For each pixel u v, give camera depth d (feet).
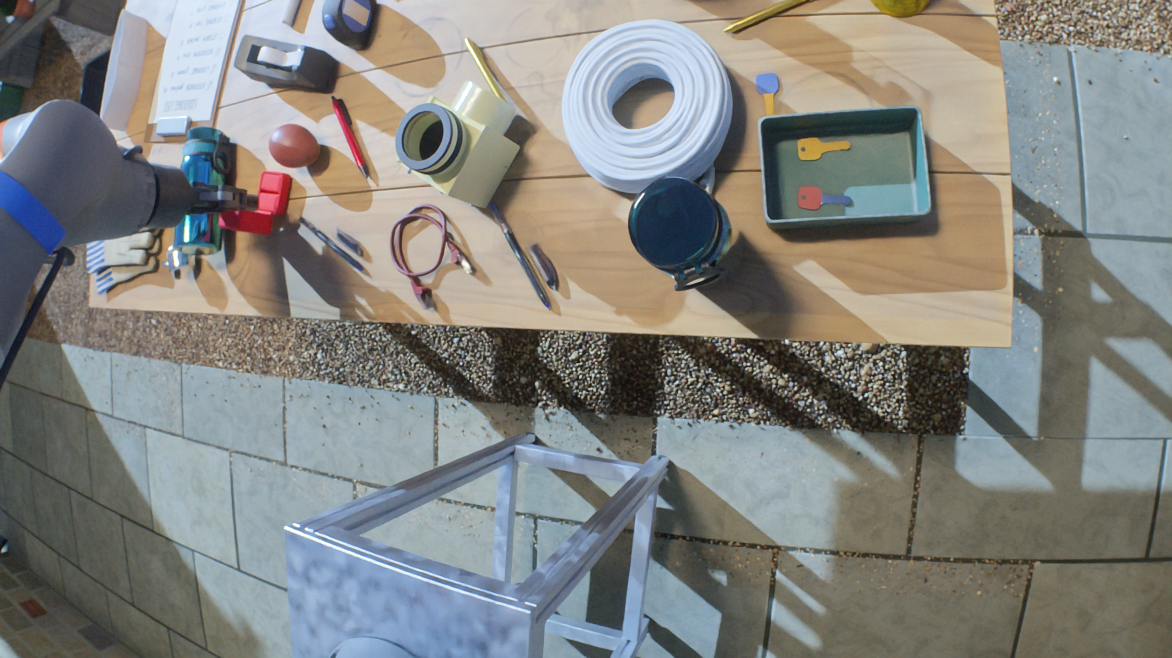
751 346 4.232
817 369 4.083
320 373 5.549
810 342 4.113
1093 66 3.364
